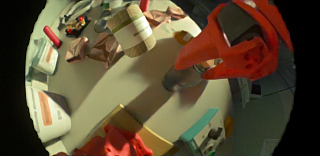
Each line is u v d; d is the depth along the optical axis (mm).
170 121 144
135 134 99
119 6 195
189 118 155
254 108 329
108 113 116
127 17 81
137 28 98
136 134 102
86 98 107
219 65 78
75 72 107
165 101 152
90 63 127
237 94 565
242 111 486
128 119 112
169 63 176
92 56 104
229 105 207
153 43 128
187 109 159
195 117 159
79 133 70
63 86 82
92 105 108
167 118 144
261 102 269
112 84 133
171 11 205
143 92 146
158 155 101
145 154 89
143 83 150
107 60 122
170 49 188
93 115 103
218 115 132
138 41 109
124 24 86
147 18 174
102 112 112
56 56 64
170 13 214
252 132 160
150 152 88
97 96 117
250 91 360
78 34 120
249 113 356
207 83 194
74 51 92
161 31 198
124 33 95
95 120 101
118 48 152
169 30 207
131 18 85
